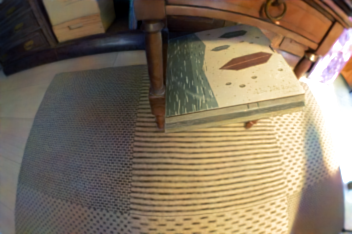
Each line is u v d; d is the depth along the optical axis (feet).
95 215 1.099
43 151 1.372
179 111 0.971
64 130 1.548
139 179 1.338
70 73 2.080
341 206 0.940
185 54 1.252
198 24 1.996
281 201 1.188
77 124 1.603
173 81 1.127
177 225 1.118
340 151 1.474
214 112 0.908
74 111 1.696
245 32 1.165
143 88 1.912
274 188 1.278
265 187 1.293
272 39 2.053
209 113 0.917
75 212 1.077
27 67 2.219
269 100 0.798
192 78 1.076
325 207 1.021
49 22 1.634
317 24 0.390
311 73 2.219
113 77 2.012
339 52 1.551
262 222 1.088
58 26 1.742
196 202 1.241
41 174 1.218
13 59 1.911
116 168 1.377
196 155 1.487
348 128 1.744
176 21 1.956
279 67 0.860
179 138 1.578
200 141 1.568
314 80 2.367
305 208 1.088
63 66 2.221
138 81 1.975
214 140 1.577
